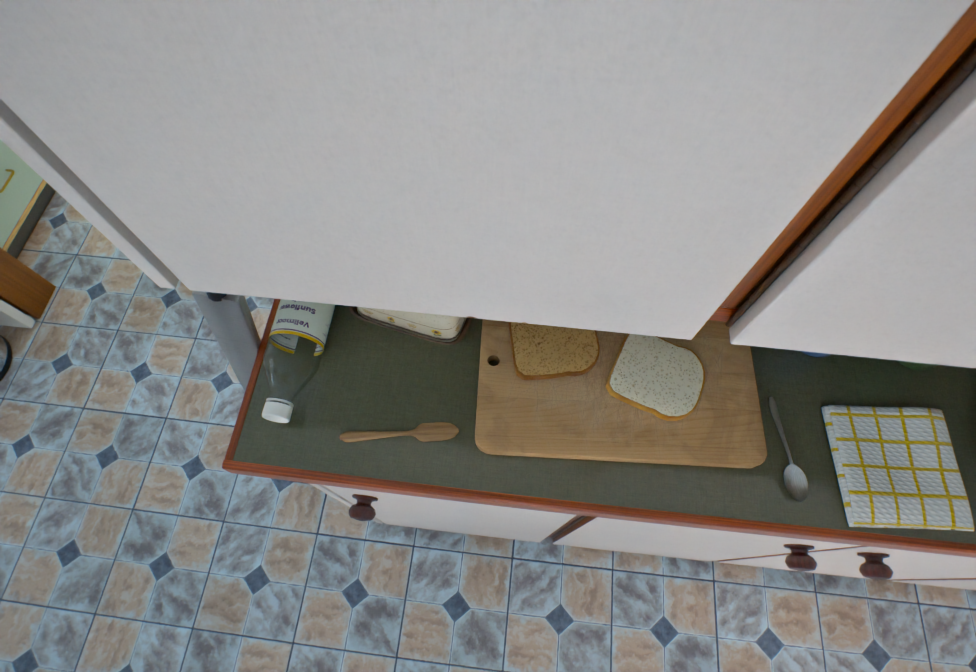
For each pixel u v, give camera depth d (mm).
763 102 239
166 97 276
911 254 322
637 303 414
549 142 276
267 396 697
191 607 1524
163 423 1757
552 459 661
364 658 1469
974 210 283
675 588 1542
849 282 356
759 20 206
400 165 304
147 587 1546
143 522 1623
